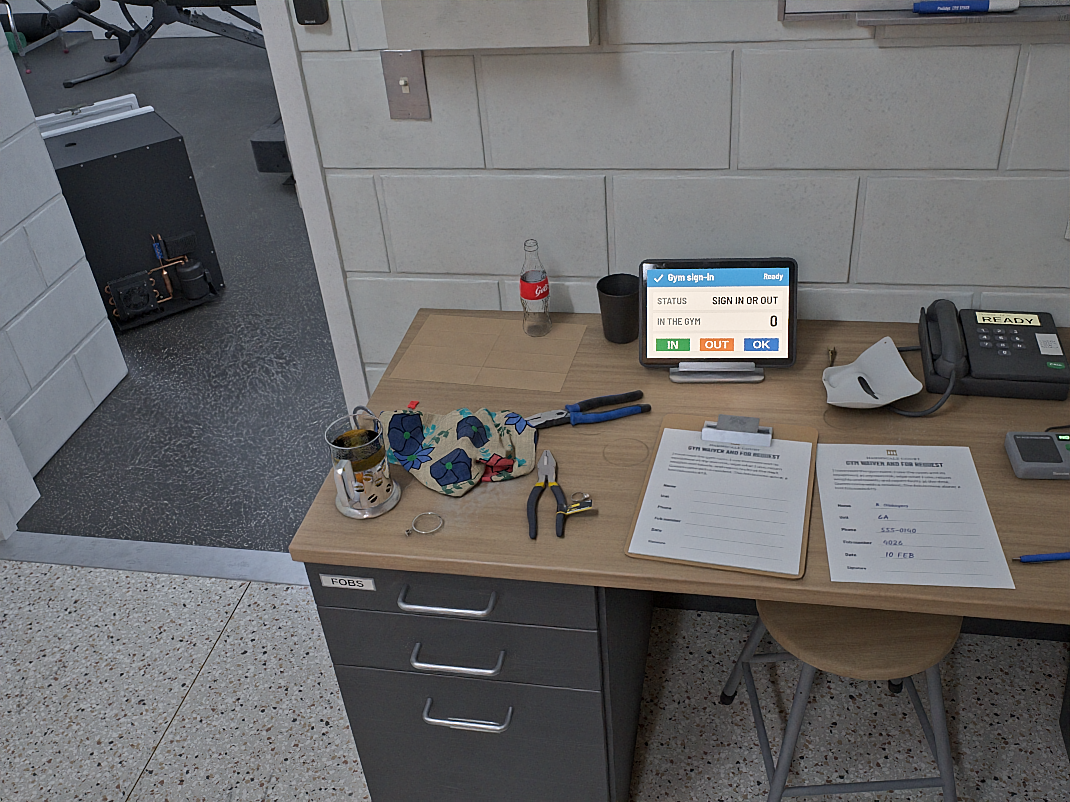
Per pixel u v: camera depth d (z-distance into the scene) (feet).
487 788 5.562
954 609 4.093
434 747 5.434
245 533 8.454
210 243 11.660
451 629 4.858
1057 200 5.224
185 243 11.393
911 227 5.449
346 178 5.907
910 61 4.967
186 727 6.889
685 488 4.711
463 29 4.984
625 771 5.929
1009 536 4.329
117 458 9.444
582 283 6.024
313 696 7.021
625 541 4.481
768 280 5.342
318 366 10.478
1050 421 4.936
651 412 5.241
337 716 6.868
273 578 7.977
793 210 5.514
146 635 7.604
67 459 9.491
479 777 5.517
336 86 5.592
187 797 6.445
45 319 9.350
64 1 22.125
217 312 11.575
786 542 4.372
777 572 4.240
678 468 4.832
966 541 4.322
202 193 14.446
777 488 4.660
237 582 7.990
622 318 5.674
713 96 5.243
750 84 5.171
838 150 5.282
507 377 5.602
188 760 6.671
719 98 5.243
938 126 5.120
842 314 5.817
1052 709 6.489
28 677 7.357
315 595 4.899
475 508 4.736
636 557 4.383
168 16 18.681
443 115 5.575
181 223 11.371
